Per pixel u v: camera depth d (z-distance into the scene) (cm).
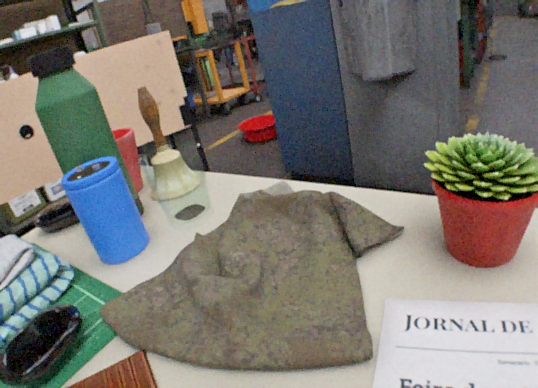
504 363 18.5
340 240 31.9
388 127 160.1
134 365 24.3
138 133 128.9
